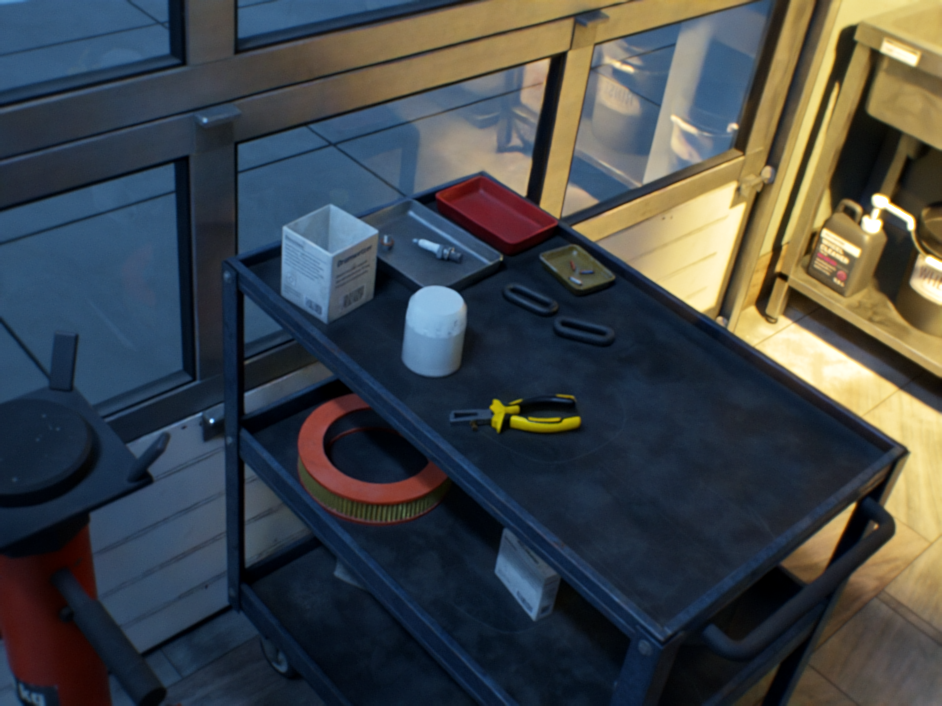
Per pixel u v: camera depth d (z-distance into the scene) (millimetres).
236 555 1886
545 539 1209
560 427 1351
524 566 1526
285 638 1862
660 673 1155
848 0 2637
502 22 1781
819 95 2794
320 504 1659
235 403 1679
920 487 2656
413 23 1651
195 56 1423
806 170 2973
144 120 1422
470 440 1342
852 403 2882
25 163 1338
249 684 2019
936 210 2879
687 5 2104
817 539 2478
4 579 981
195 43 1412
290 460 1732
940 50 2500
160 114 1433
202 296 1653
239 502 1863
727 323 2914
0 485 896
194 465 1840
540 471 1314
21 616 1008
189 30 1396
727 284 2884
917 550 2487
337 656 1887
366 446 1776
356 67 1621
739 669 1517
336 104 1632
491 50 1798
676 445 1379
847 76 2687
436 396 1399
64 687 1079
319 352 1441
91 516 1738
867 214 3333
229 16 1426
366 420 1795
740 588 1211
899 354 3082
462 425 1359
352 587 2006
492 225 1725
